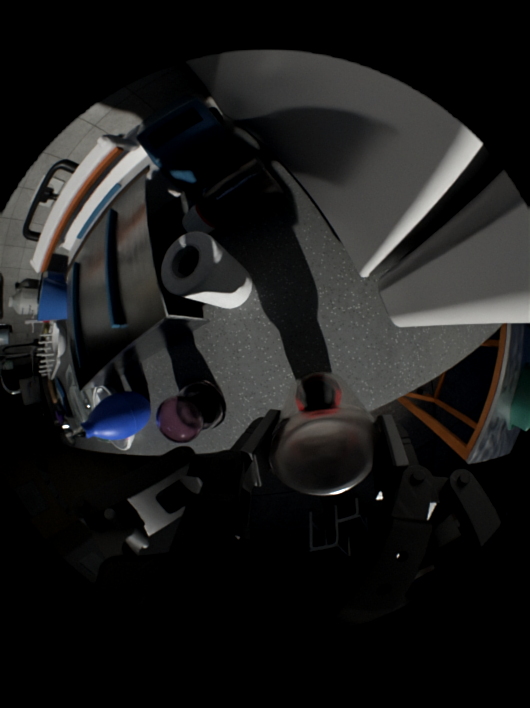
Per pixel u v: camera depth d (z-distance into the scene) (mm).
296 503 1125
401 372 142
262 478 67
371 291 144
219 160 135
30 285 215
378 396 148
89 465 1025
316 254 153
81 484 783
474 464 682
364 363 150
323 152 61
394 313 97
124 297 120
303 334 161
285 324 164
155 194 150
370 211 66
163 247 190
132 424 157
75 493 635
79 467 887
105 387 204
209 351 182
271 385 170
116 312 119
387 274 91
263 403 173
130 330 119
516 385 115
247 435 78
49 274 217
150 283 112
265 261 164
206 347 183
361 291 147
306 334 160
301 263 157
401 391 143
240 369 176
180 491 56
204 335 183
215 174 156
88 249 141
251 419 177
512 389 123
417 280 61
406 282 71
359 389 152
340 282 150
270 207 158
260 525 1228
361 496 1002
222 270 108
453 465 780
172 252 102
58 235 95
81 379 153
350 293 149
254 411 176
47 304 159
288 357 165
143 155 116
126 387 221
